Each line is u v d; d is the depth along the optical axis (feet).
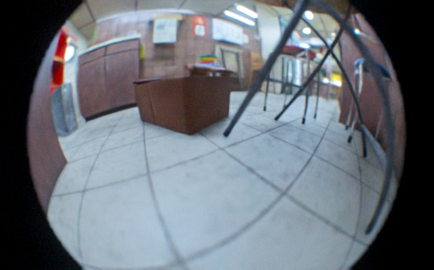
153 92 1.359
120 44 2.254
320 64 0.903
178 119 1.318
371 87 0.766
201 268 0.243
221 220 0.472
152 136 1.344
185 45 4.643
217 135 1.350
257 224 0.434
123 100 3.184
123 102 3.208
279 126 1.613
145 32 3.288
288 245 0.290
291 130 1.474
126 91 3.132
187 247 0.333
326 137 1.241
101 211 0.366
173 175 0.761
